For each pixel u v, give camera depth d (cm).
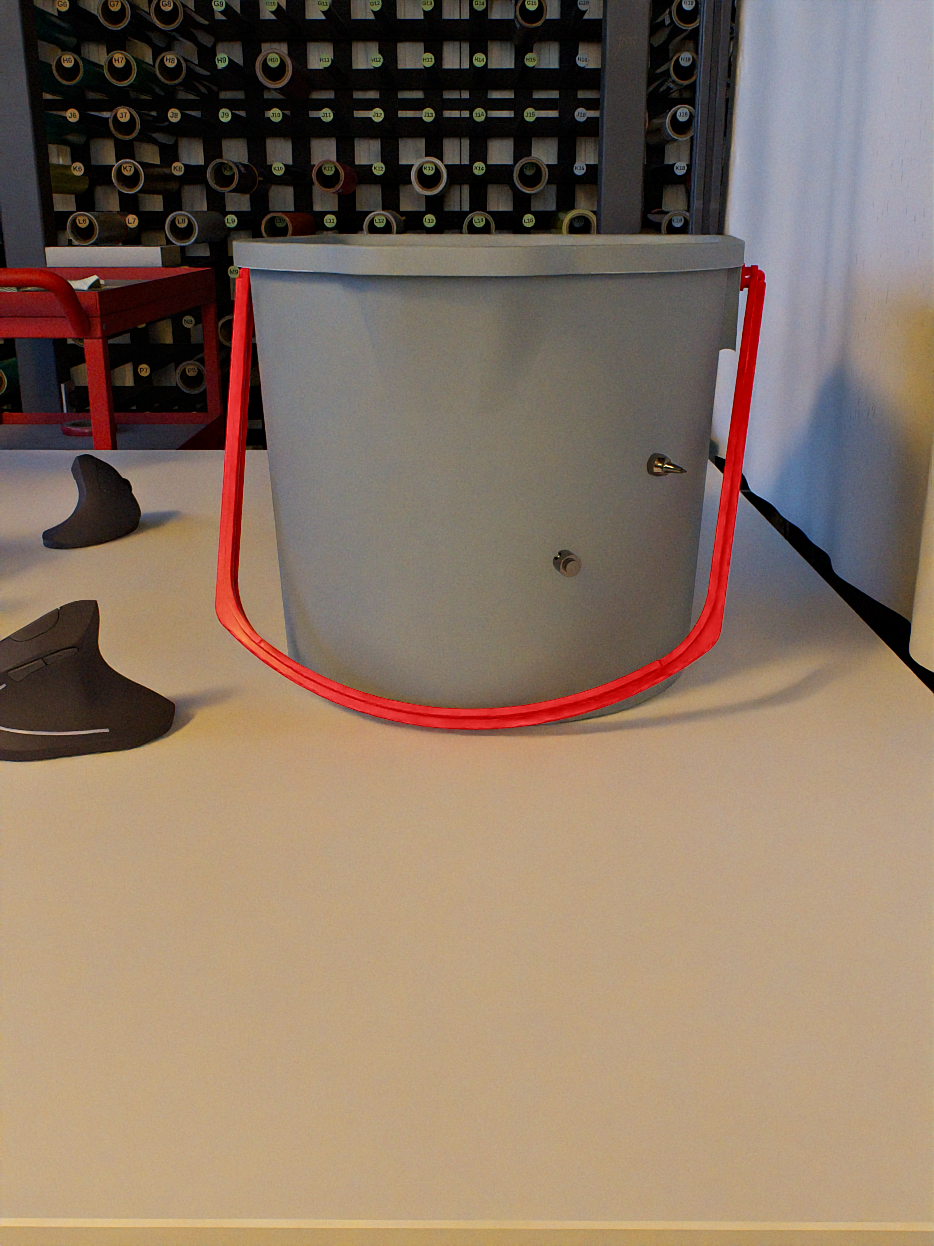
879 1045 43.4
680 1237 35.9
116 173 385.7
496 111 434.8
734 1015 45.1
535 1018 44.9
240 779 63.9
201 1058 42.8
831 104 106.1
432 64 375.5
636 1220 35.9
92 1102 40.7
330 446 67.2
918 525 86.7
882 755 66.7
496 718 68.4
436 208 441.8
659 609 72.1
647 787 63.0
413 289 60.5
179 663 80.5
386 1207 36.4
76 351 455.9
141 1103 40.6
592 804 61.2
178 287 240.2
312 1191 37.0
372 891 53.3
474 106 431.2
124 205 442.0
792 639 84.9
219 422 279.4
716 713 72.3
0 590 96.1
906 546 88.8
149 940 49.8
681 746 67.8
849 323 96.4
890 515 90.8
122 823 59.3
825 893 53.1
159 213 440.7
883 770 64.9
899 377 88.6
